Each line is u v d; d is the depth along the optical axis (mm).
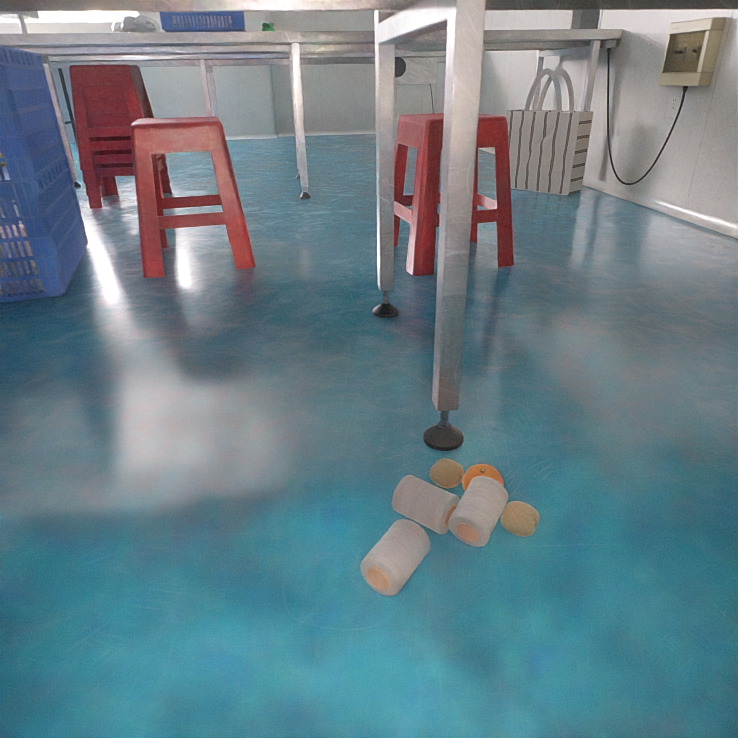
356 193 3105
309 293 1670
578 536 775
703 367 1212
